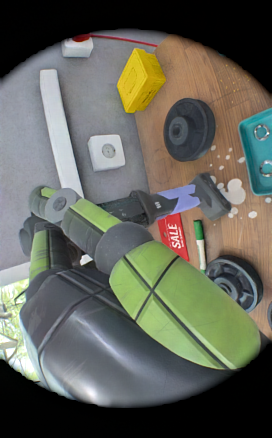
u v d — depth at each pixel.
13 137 0.362
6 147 0.357
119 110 0.479
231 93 0.240
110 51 0.453
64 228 0.064
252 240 0.281
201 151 0.311
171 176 0.430
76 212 0.063
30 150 0.382
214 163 0.312
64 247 0.072
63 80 0.402
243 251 0.302
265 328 0.279
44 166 0.399
